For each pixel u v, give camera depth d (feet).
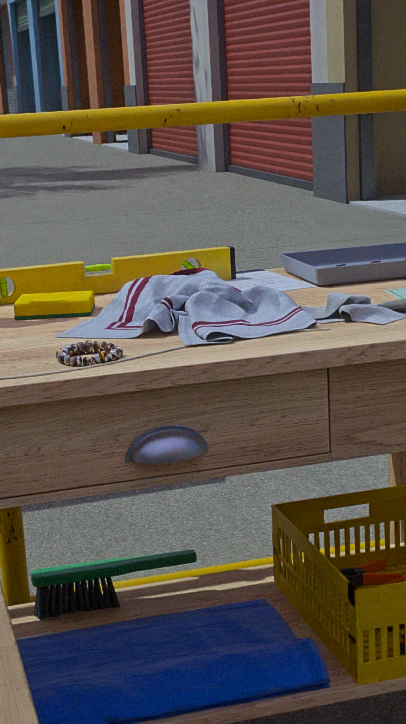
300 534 6.029
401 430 5.050
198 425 4.801
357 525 6.613
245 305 5.526
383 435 5.033
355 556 6.652
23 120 6.571
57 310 5.671
